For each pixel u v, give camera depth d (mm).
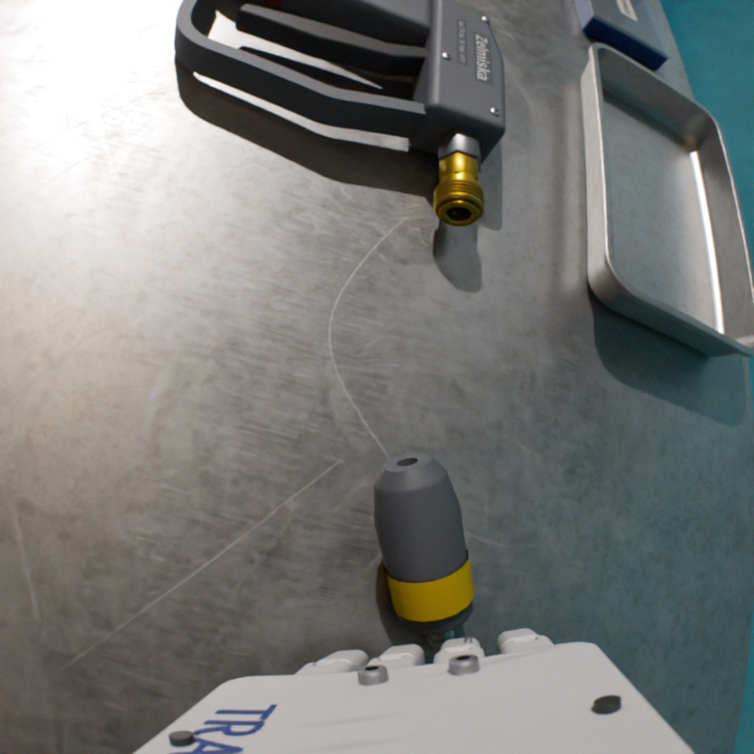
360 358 274
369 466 259
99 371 233
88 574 205
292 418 254
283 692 105
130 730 188
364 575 242
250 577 226
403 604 217
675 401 334
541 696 85
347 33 308
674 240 379
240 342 258
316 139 308
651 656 272
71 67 274
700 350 348
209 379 248
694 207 405
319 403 261
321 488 248
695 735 264
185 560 220
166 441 233
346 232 294
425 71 313
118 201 259
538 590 265
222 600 220
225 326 258
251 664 214
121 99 278
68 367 228
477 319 303
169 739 78
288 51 326
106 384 232
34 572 197
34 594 194
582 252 346
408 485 208
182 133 283
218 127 291
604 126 346
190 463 234
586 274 341
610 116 406
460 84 304
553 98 394
